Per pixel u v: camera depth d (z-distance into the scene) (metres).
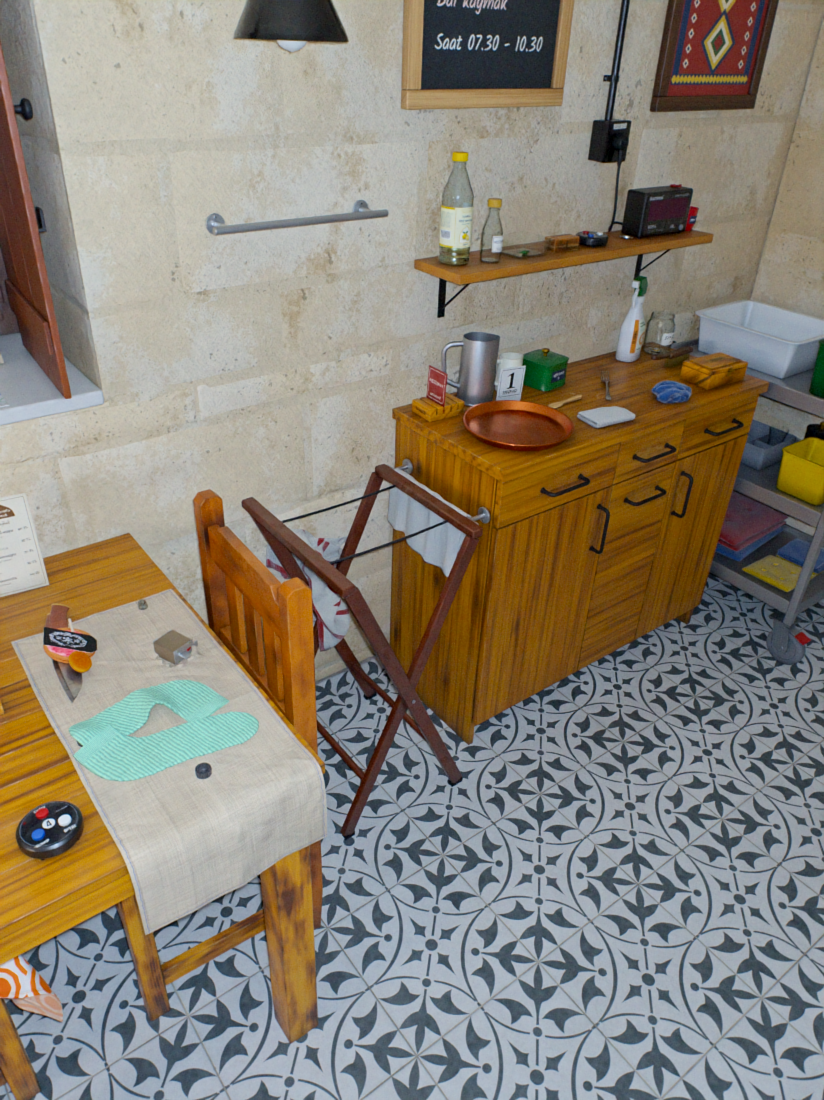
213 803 1.147
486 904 1.873
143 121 1.428
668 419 2.087
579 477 1.983
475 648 2.110
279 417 1.880
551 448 1.894
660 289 2.507
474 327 2.117
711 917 1.863
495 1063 1.584
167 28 1.385
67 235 1.474
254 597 1.459
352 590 1.579
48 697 1.321
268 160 1.593
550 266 1.938
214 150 1.524
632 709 2.433
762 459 2.586
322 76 1.581
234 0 1.428
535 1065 1.584
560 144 2.012
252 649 1.570
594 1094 1.543
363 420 2.034
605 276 2.328
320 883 1.730
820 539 2.369
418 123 1.751
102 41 1.338
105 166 1.424
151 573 1.629
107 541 1.723
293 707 1.427
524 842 2.020
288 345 1.808
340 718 2.362
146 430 1.698
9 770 1.192
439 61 1.696
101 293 1.517
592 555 2.187
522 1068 1.578
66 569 1.631
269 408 1.854
